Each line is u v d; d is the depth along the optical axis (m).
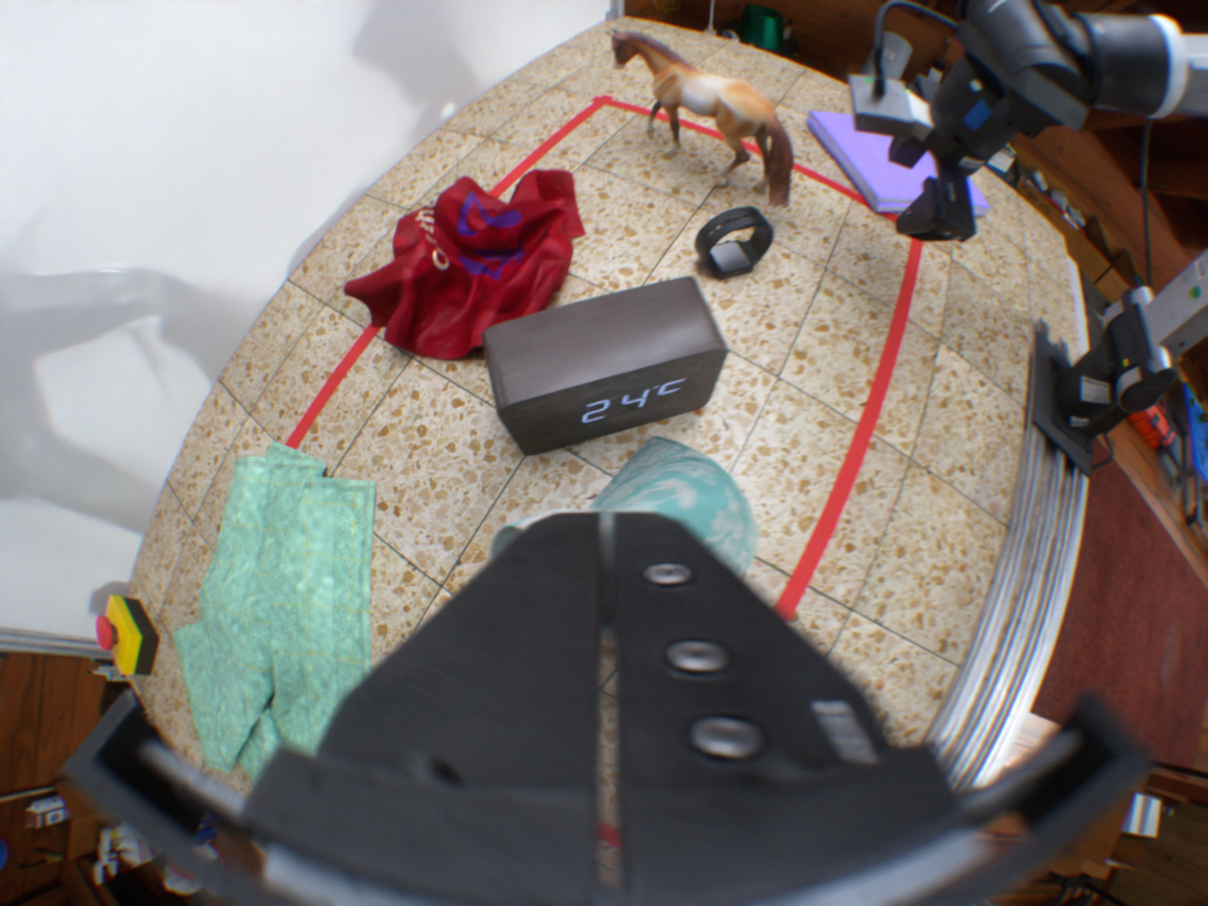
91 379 0.233
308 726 0.294
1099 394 0.261
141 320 0.276
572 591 0.076
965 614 0.305
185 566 0.344
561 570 0.082
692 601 0.073
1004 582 0.292
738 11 1.660
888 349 0.386
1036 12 0.071
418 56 0.403
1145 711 0.656
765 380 0.380
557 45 0.586
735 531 0.237
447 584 0.339
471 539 0.349
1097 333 1.136
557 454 0.368
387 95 0.410
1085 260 1.141
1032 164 1.268
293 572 0.315
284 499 0.351
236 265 0.367
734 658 0.060
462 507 0.357
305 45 0.267
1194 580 0.788
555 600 0.074
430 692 0.053
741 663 0.058
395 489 0.364
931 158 0.448
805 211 0.441
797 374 0.381
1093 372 0.264
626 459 0.364
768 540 0.340
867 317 0.397
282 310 0.432
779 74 0.546
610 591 0.097
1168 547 0.905
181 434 0.383
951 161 0.216
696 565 0.083
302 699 0.298
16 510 0.150
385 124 0.439
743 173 0.461
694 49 0.572
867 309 0.400
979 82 0.138
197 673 0.299
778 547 0.338
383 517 0.357
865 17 1.288
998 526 0.326
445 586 0.338
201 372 0.383
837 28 1.449
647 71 0.544
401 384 0.393
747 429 0.368
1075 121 0.096
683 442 0.367
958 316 0.397
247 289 0.398
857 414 0.368
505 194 0.461
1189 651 0.662
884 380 0.376
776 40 1.499
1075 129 0.100
